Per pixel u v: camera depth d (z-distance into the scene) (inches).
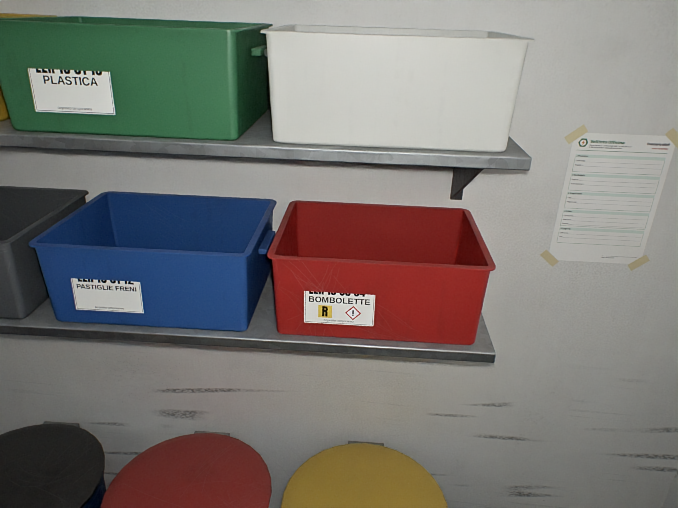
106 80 33.12
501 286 50.73
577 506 61.76
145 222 49.37
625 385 54.50
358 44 31.31
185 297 39.32
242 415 59.22
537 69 42.61
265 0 41.73
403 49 31.28
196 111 33.66
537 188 46.60
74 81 33.26
